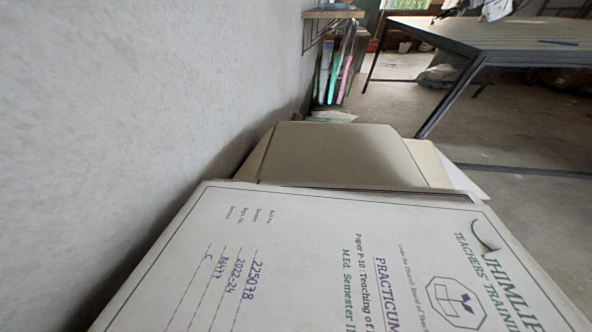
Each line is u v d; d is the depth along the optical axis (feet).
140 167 0.570
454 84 2.513
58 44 0.356
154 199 0.643
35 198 0.361
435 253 0.528
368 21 8.614
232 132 1.136
